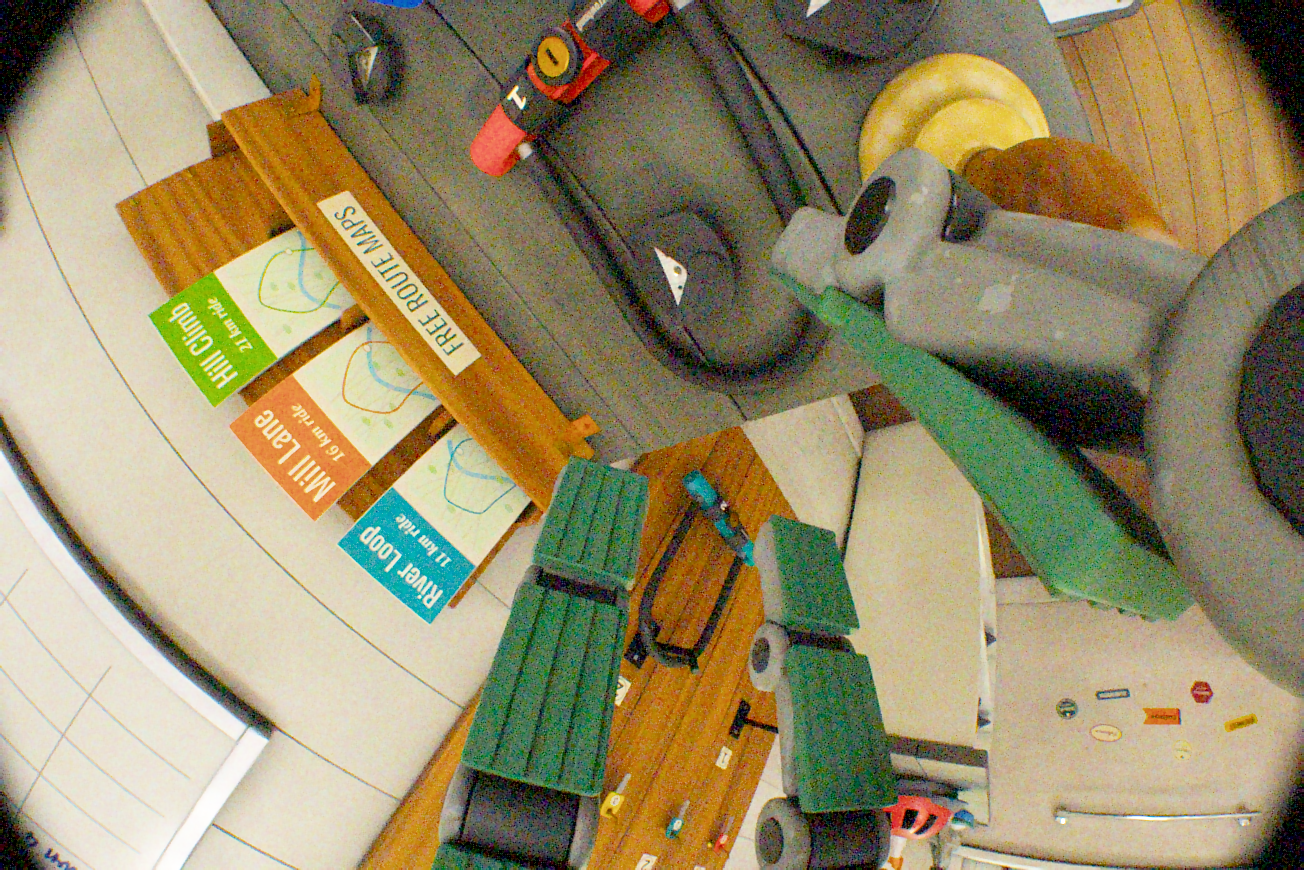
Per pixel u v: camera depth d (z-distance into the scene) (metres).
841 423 1.107
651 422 0.326
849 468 1.089
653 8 0.109
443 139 0.218
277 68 0.213
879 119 0.115
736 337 0.232
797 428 0.885
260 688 0.212
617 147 0.181
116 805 0.097
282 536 0.250
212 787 0.153
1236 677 0.415
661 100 0.154
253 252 0.222
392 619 0.299
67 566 0.117
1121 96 0.324
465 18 0.150
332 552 0.276
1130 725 0.621
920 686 0.578
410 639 0.305
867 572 0.842
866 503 0.999
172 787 0.134
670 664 0.420
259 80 0.225
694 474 0.507
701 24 0.109
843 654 0.070
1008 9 0.066
